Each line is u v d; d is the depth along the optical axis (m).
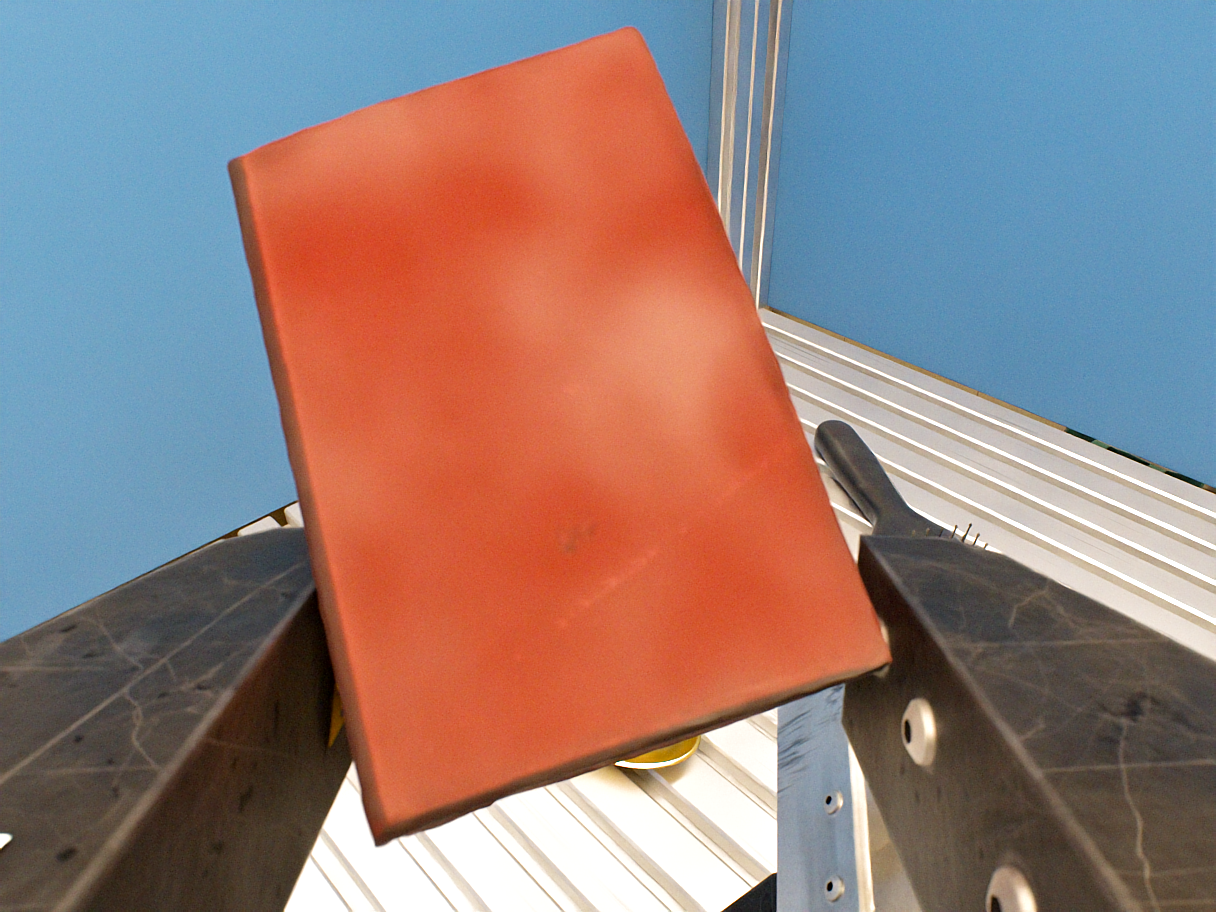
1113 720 0.069
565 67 0.101
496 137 0.099
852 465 0.558
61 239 0.418
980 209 0.596
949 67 0.572
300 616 0.086
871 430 0.630
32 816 0.057
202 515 0.530
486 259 0.095
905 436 0.613
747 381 0.090
